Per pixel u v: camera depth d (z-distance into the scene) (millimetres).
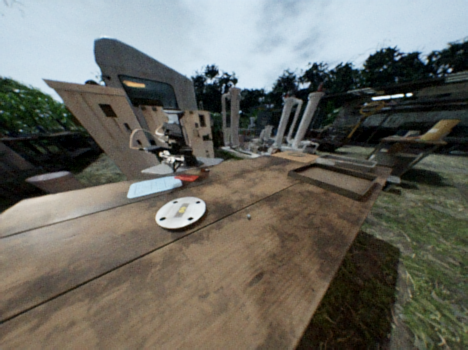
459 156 3561
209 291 163
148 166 1523
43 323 136
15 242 228
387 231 980
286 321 138
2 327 133
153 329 132
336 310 556
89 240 234
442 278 677
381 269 718
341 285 644
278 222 281
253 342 125
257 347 122
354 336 487
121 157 1315
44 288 165
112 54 1874
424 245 866
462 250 833
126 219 286
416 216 1148
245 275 181
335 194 399
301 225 273
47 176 1363
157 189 418
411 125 5498
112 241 232
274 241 234
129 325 135
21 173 1514
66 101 919
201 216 283
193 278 177
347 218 295
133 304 150
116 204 340
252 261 199
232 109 3041
